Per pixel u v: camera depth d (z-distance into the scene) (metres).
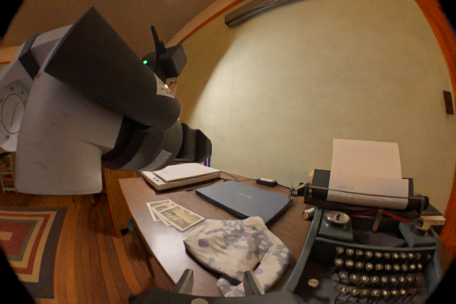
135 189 0.516
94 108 0.059
